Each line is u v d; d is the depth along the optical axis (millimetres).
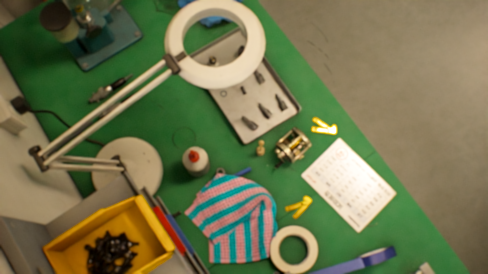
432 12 2357
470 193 2101
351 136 1329
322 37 2314
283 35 1415
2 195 751
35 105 1351
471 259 2019
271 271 1226
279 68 1386
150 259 758
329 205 1275
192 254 1067
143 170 1270
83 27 1282
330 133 1331
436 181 2117
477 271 2004
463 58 2287
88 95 1360
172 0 1447
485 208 2082
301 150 1317
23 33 1415
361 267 1156
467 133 2180
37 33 1415
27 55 1395
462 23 2341
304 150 1278
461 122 2195
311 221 1263
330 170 1300
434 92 2237
